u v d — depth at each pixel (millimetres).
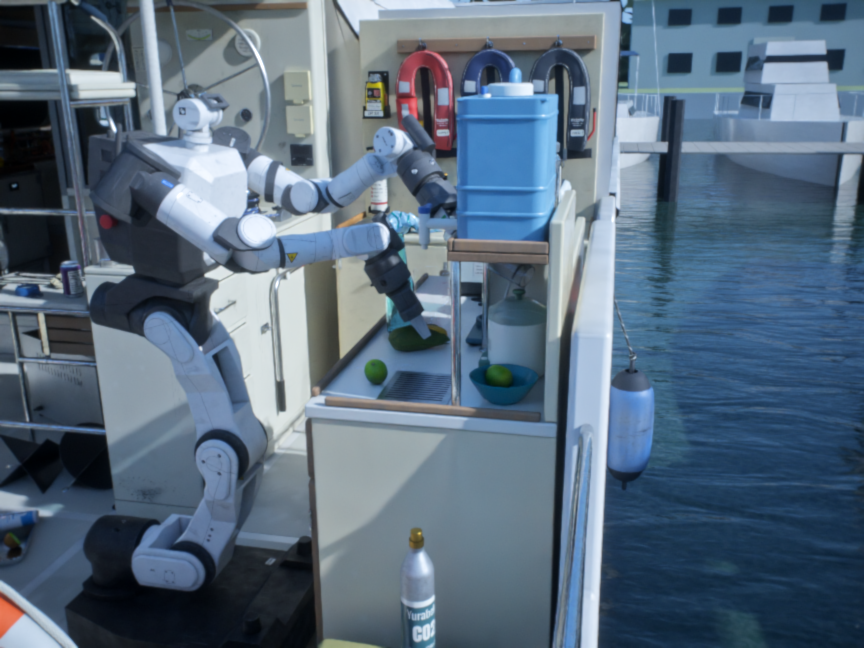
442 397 1629
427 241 1587
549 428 1507
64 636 966
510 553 1604
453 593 1659
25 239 5777
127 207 1679
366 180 1929
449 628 1685
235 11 3703
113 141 1824
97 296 2010
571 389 1435
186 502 2879
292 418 3643
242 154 2038
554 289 1435
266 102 3670
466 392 1659
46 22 4128
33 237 5855
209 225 1670
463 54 3693
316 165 3825
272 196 2029
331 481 1647
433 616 1463
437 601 1672
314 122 3769
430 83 3761
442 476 1588
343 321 3673
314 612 2232
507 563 1612
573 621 915
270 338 3357
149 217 1727
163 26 3796
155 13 3787
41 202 5918
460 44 3640
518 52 3639
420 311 1842
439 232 3567
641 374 2828
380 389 1680
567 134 3614
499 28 3628
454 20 3660
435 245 3497
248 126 3843
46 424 2996
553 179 1538
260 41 3717
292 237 1738
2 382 4298
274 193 2024
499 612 1647
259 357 3260
